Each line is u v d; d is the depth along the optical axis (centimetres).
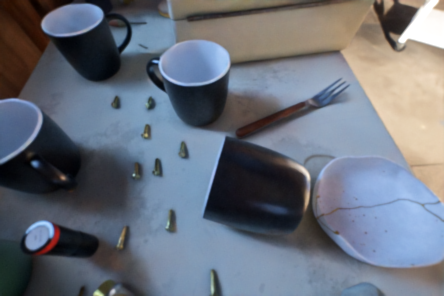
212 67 30.6
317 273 21.6
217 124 31.8
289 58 39.2
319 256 22.4
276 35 35.1
